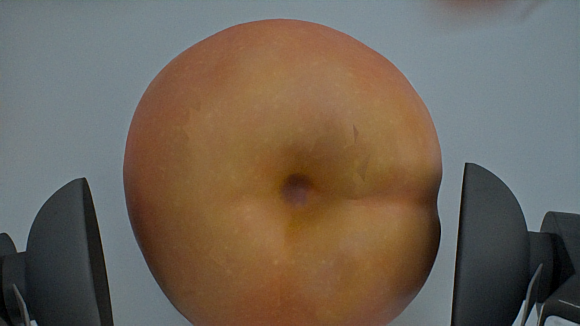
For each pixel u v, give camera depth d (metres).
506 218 0.082
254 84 0.080
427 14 0.164
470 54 0.160
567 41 0.158
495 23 0.162
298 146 0.084
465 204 0.081
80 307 0.077
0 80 0.172
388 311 0.091
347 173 0.085
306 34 0.090
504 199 0.084
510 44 0.160
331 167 0.086
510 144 0.153
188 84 0.085
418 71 0.161
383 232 0.085
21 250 0.159
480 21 0.162
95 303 0.078
